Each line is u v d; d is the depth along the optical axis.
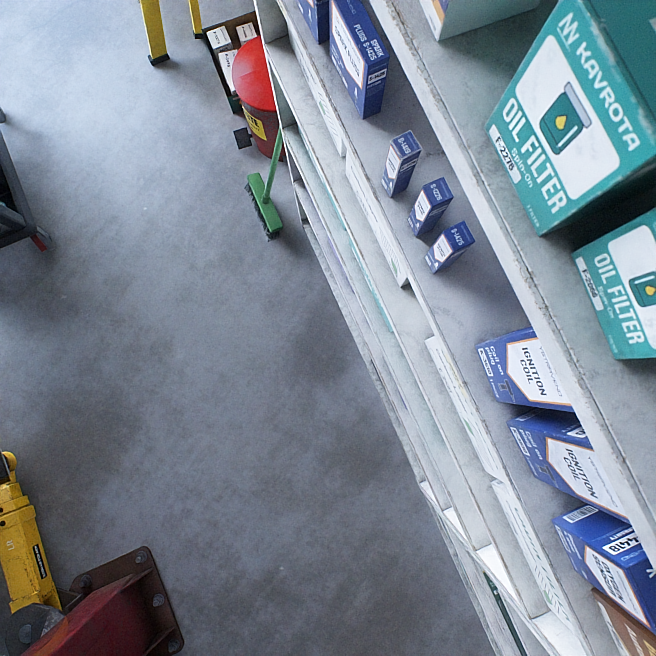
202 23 2.081
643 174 0.222
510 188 0.293
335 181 0.844
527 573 0.760
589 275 0.276
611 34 0.186
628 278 0.244
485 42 0.306
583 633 0.498
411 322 0.812
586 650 0.505
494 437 0.523
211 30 1.949
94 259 1.948
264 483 1.833
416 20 0.308
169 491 1.831
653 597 0.378
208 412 1.868
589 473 0.377
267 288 1.930
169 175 1.993
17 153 2.008
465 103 0.300
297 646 1.759
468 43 0.306
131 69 2.054
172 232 1.961
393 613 1.772
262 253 1.949
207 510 1.821
